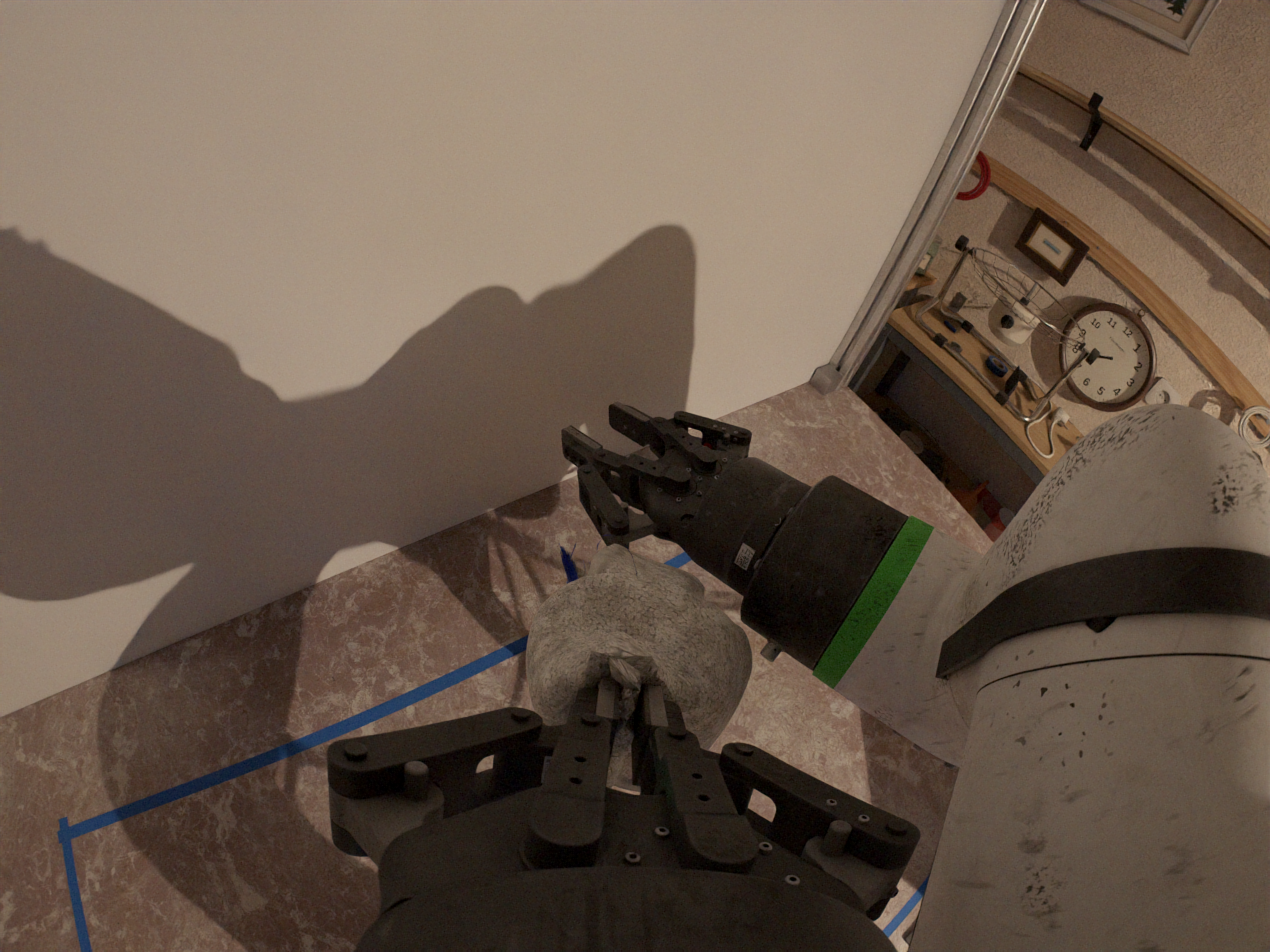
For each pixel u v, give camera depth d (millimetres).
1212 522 61
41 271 115
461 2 171
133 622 296
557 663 175
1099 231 763
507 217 303
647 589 205
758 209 436
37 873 145
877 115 407
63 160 96
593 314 425
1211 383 634
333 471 368
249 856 257
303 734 353
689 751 112
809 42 298
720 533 262
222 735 320
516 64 219
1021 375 1018
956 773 444
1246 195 431
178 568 307
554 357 438
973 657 124
